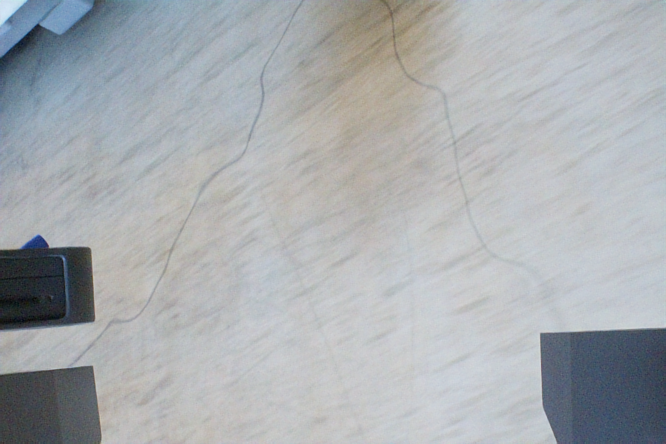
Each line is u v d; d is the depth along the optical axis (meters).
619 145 0.370
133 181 0.598
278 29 0.544
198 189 0.549
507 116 0.411
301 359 0.450
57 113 0.695
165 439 0.500
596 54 0.390
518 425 0.362
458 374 0.387
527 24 0.420
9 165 0.720
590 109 0.384
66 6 0.682
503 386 0.371
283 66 0.530
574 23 0.403
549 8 0.414
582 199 0.373
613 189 0.366
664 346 0.082
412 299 0.415
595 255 0.362
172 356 0.517
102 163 0.631
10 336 0.641
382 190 0.448
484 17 0.438
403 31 0.472
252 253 0.499
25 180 0.696
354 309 0.437
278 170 0.505
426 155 0.436
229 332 0.492
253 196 0.513
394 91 0.463
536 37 0.414
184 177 0.562
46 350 0.605
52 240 0.643
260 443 0.452
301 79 0.516
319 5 0.525
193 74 0.589
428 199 0.427
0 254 0.291
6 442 0.093
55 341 0.601
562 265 0.370
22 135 0.721
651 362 0.084
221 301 0.504
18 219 0.684
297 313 0.462
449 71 0.443
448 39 0.449
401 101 0.458
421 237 0.423
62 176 0.661
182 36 0.612
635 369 0.088
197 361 0.502
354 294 0.440
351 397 0.422
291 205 0.489
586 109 0.385
